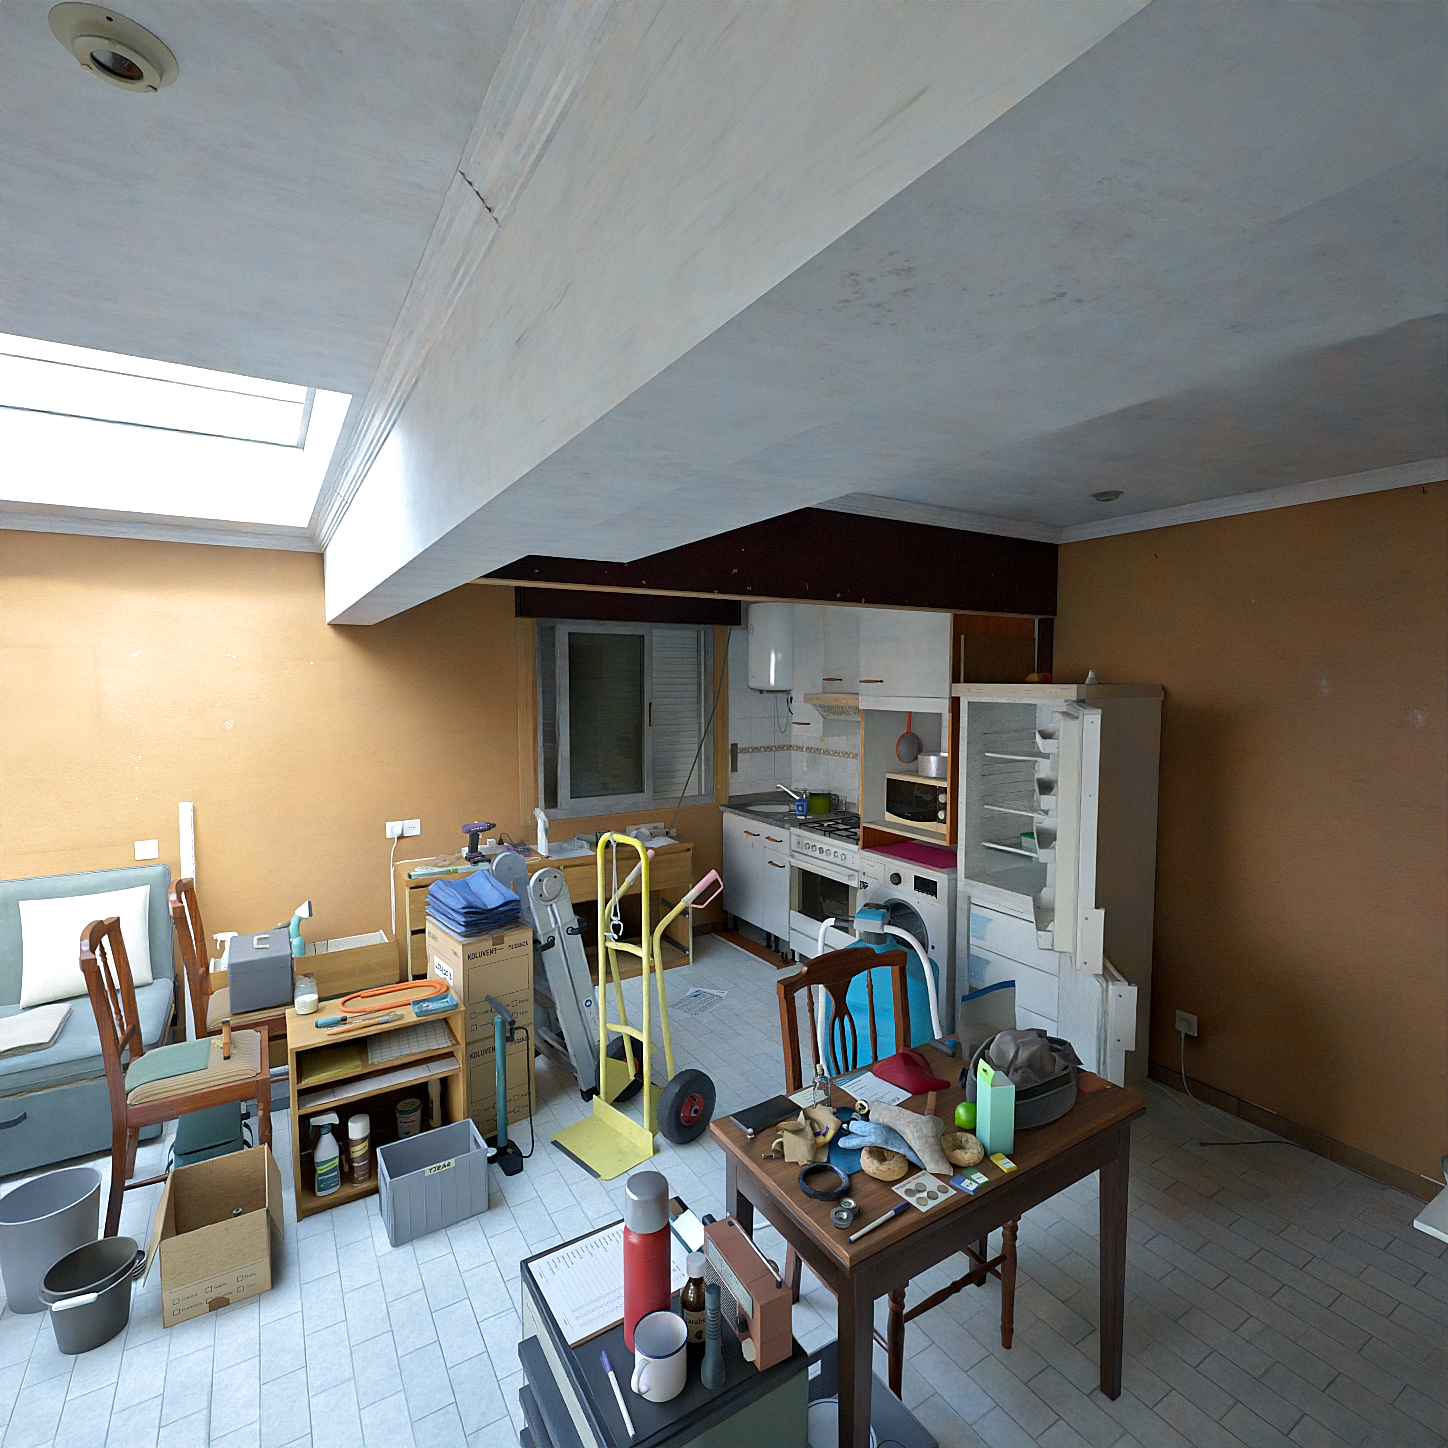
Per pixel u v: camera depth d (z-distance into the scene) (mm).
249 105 910
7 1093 2589
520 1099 2973
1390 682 2548
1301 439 2198
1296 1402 1818
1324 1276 2199
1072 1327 2028
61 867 3333
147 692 3458
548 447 931
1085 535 3439
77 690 3328
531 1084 2999
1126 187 421
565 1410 1240
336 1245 2324
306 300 1380
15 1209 2164
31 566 3225
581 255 819
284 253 1227
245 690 3658
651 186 676
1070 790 2377
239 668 3640
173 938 3456
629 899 4777
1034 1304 2102
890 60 427
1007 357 864
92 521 3283
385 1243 2332
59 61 844
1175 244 477
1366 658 2601
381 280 1311
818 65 479
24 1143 2617
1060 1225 2405
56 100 901
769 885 4700
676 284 645
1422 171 546
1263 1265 2240
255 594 3658
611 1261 1450
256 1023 2891
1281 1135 2864
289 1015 2606
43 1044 2673
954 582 3215
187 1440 1730
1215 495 2877
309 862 3846
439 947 2980
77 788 3347
